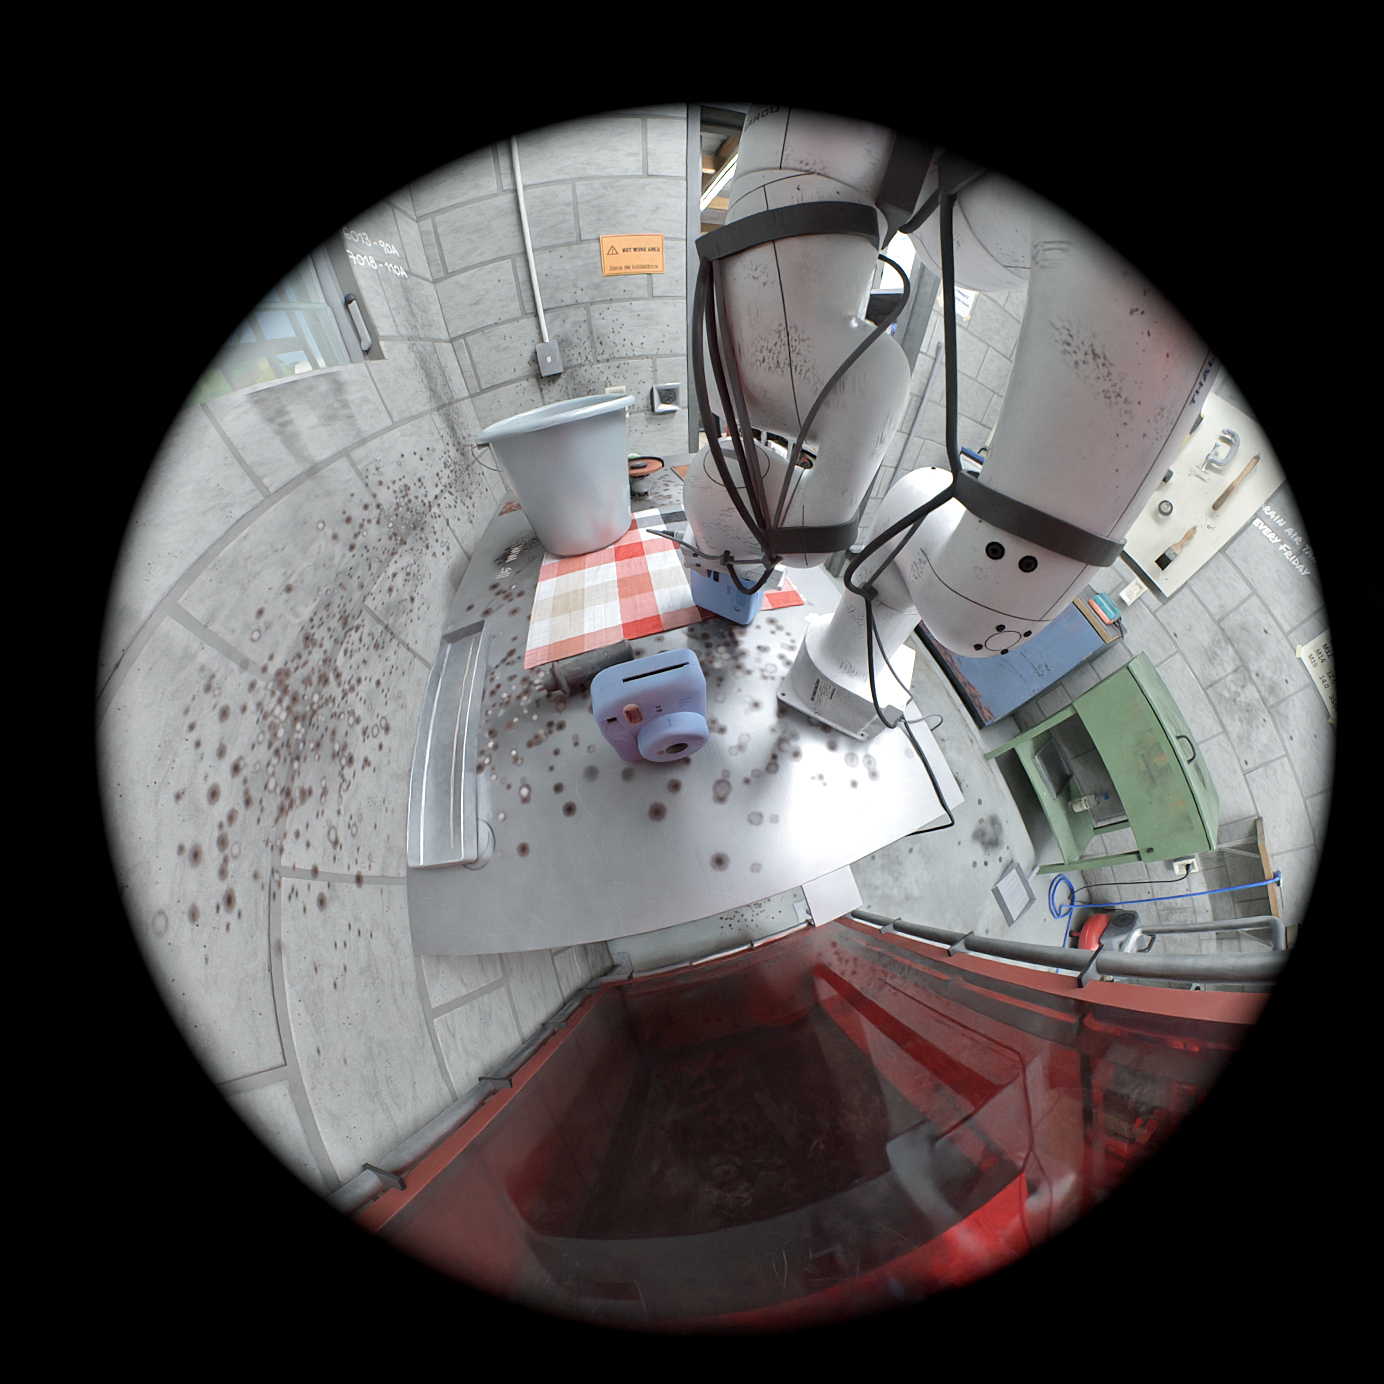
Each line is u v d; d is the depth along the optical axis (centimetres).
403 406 25.8
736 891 27.5
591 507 42.9
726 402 10.8
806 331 7.0
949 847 105.8
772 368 8.8
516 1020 34.1
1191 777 29.4
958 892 96.4
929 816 31.0
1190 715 39.0
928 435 96.0
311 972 9.2
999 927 86.9
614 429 34.4
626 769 33.0
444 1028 20.6
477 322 30.0
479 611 45.1
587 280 30.9
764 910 96.7
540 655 39.9
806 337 7.2
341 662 23.5
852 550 156.7
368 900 20.2
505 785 31.2
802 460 201.6
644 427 81.3
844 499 14.0
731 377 9.5
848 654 28.7
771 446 229.4
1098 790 86.4
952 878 99.5
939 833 108.9
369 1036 10.9
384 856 25.1
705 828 30.3
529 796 30.8
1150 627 51.5
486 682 37.9
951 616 12.1
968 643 12.7
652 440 86.8
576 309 38.1
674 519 58.3
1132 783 51.1
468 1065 19.8
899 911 94.8
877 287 61.7
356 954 15.2
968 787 118.5
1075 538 5.4
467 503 57.7
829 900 27.3
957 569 10.2
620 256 26.5
